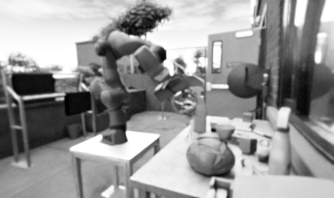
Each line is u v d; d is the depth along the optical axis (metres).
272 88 1.544
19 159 2.683
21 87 2.546
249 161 0.750
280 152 0.476
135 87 6.715
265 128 1.225
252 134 1.102
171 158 0.785
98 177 2.191
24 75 2.574
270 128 1.222
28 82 2.626
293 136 0.723
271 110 1.292
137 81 6.645
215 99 3.550
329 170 0.464
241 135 0.928
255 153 0.827
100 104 4.550
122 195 1.463
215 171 0.614
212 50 3.464
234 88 1.893
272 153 0.491
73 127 3.547
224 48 3.342
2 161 2.650
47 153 2.895
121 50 1.026
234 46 3.240
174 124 4.608
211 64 3.513
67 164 2.523
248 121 1.383
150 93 6.486
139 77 6.587
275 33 1.452
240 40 3.172
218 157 0.624
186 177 0.636
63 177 2.182
